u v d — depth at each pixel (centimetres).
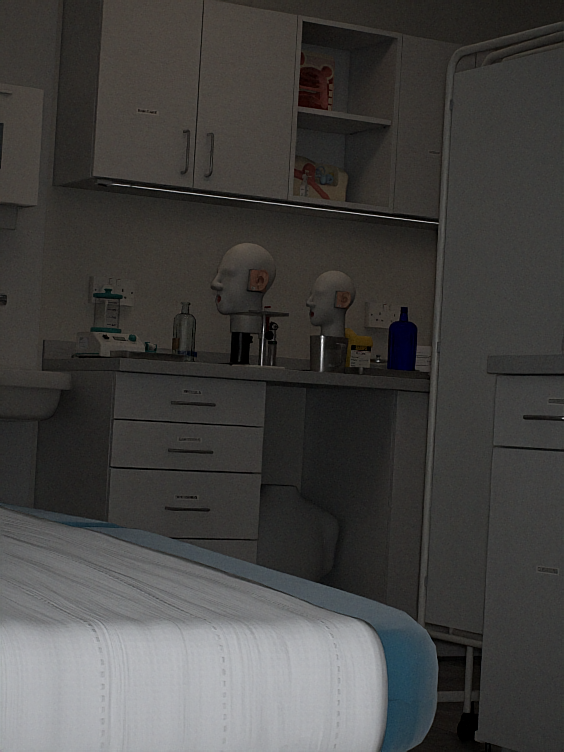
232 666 122.5
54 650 116.8
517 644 380.2
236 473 565.6
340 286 618.2
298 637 125.9
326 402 631.3
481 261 444.1
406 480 595.4
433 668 136.3
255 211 633.8
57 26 598.4
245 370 564.1
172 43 582.8
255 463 568.7
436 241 669.7
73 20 590.8
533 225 427.1
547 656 371.4
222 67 591.4
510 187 435.8
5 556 145.4
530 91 431.2
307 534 600.0
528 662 376.6
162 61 581.2
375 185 630.0
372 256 656.6
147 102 578.7
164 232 617.2
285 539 595.4
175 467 555.6
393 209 623.0
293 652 125.0
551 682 369.8
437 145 631.3
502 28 680.1
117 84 573.8
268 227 636.3
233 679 122.3
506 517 386.1
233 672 122.4
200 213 623.6
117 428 546.4
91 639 118.7
